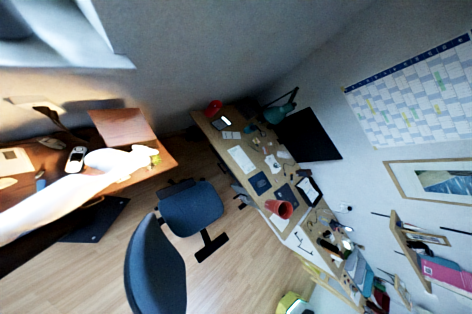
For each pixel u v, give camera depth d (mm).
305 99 947
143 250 394
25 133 490
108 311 911
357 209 1174
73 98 418
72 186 235
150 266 394
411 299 1339
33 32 263
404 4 498
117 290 955
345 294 1747
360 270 1363
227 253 1419
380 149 806
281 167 1174
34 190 469
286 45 593
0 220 183
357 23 598
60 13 292
